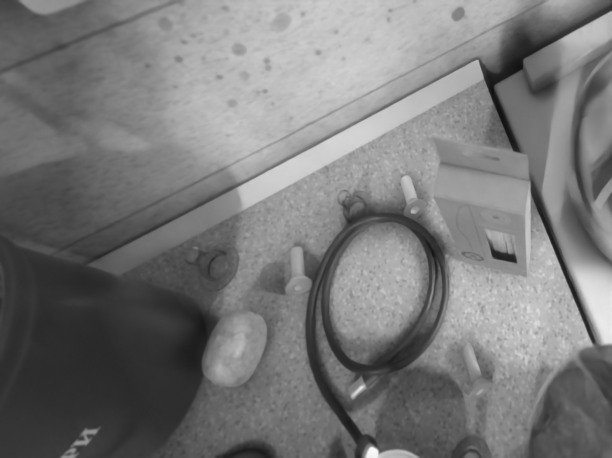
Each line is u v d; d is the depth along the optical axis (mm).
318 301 398
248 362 353
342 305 396
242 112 369
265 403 368
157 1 276
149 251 413
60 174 328
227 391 372
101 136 322
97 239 390
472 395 352
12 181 314
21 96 278
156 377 331
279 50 344
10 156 301
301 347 383
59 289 276
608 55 409
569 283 445
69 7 256
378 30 381
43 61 270
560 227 437
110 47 282
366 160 448
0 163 301
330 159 447
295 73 368
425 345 373
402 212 427
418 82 457
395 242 416
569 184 429
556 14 496
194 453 356
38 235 357
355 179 441
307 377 375
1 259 252
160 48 297
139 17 278
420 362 377
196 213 419
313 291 394
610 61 386
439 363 377
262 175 430
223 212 426
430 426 359
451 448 353
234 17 307
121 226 393
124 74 298
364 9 357
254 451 351
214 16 300
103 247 400
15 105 280
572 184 416
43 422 262
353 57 388
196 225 421
